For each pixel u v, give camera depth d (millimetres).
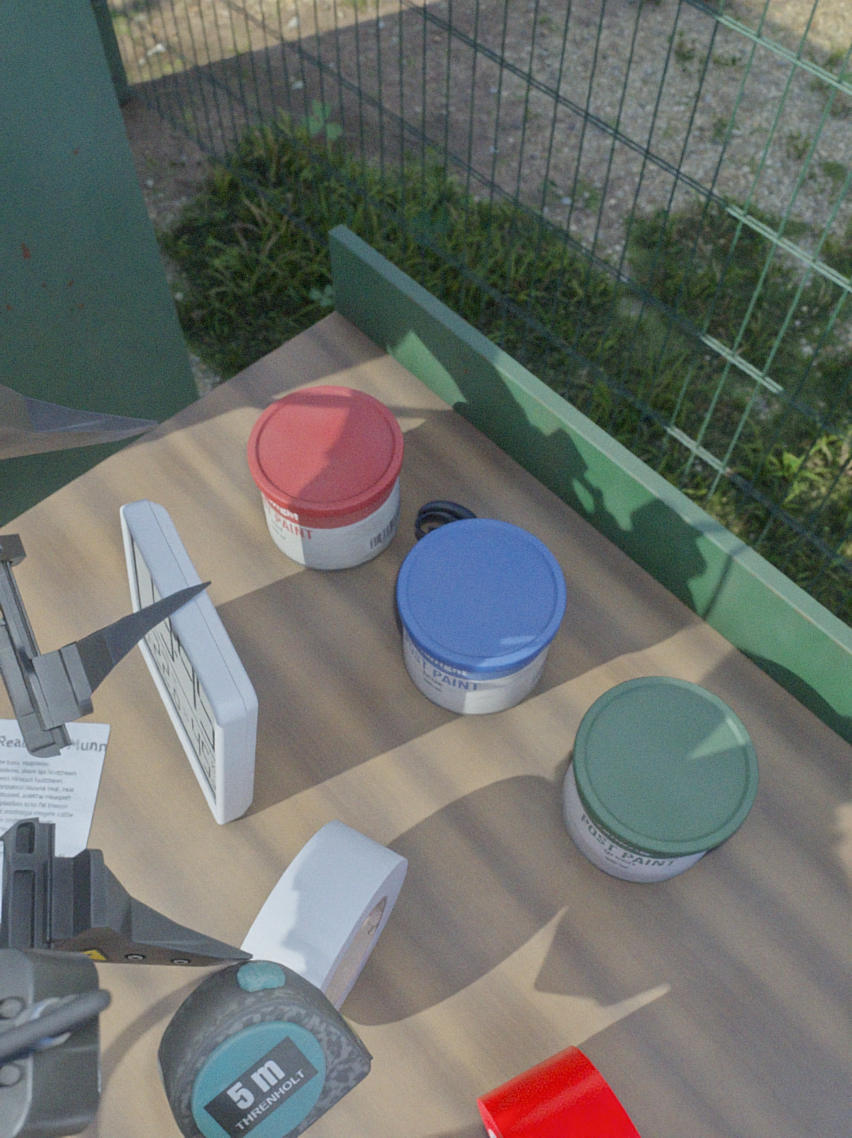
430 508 695
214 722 511
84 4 825
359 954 535
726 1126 516
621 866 559
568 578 681
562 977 553
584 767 529
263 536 695
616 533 682
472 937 563
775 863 586
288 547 669
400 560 686
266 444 635
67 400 1112
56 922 353
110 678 640
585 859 586
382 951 559
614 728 542
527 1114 436
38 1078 247
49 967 263
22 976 257
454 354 702
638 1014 544
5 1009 259
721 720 545
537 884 578
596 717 544
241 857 584
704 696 550
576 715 631
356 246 726
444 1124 516
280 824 594
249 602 668
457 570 590
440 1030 539
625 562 688
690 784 527
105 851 584
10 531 694
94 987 273
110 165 949
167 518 539
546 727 627
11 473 1124
